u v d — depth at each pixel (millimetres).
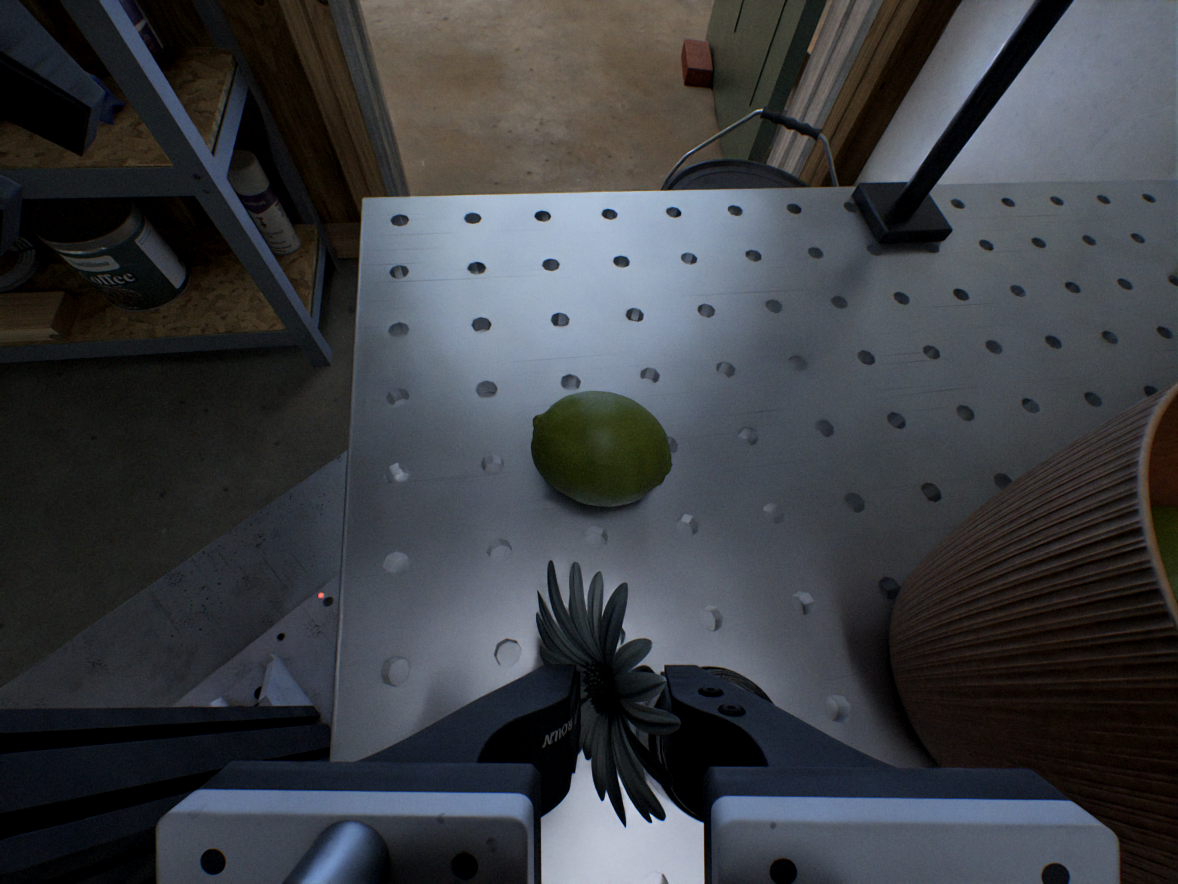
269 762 67
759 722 97
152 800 221
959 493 304
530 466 285
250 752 293
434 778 63
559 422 233
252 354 1124
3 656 824
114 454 992
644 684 103
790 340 346
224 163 769
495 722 98
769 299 362
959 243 411
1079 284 403
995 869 54
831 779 62
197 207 1134
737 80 1492
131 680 427
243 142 1075
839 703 252
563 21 1904
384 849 56
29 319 929
